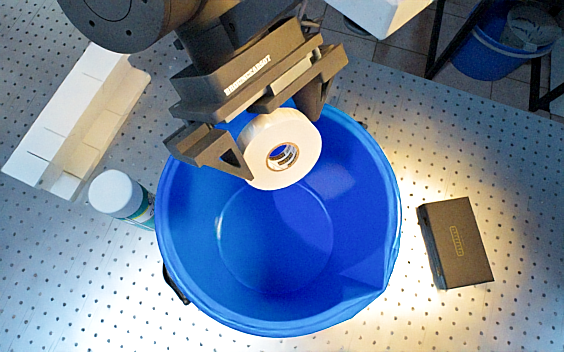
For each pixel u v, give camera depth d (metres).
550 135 0.687
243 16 0.175
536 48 1.343
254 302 0.443
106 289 0.587
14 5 0.765
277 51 0.220
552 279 0.601
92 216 0.624
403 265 0.606
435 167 0.662
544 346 0.568
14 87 0.702
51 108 0.560
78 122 0.558
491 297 0.592
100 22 0.152
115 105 0.672
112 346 0.561
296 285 0.587
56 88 0.702
